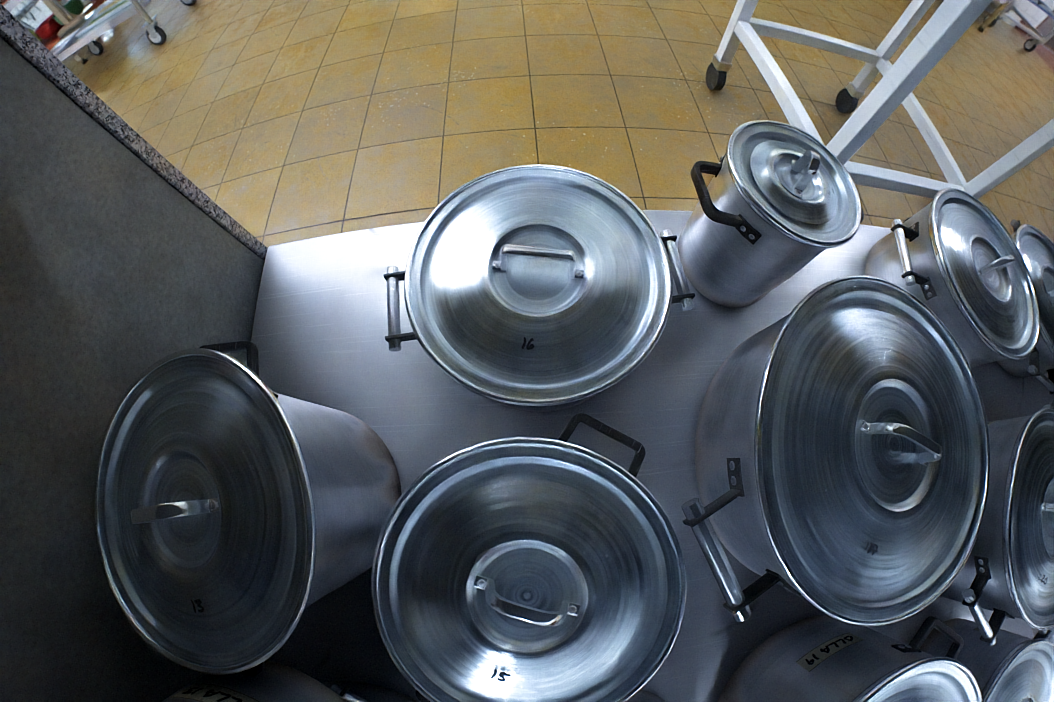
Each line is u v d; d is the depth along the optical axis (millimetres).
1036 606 196
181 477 204
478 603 245
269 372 432
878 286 295
